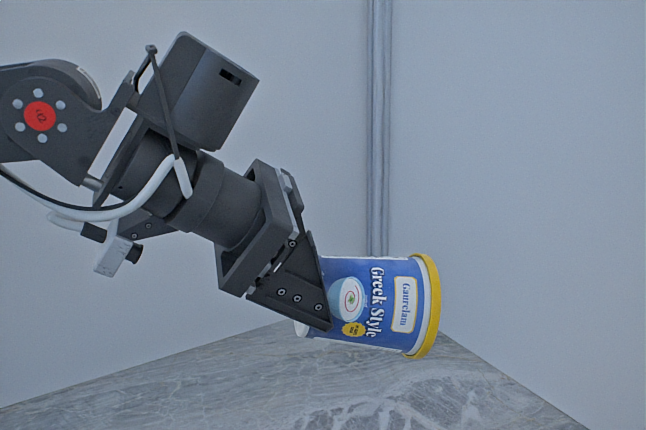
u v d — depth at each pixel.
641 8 0.629
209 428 0.819
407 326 0.502
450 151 0.927
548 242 0.796
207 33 0.868
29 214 0.815
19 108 0.364
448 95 0.907
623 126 0.672
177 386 0.910
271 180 0.474
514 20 0.773
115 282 0.905
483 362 0.949
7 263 0.818
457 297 0.981
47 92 0.364
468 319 0.968
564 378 0.818
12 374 0.865
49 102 0.366
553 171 0.767
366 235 1.132
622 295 0.715
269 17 0.910
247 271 0.434
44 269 0.846
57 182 0.822
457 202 0.936
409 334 0.505
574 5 0.695
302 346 1.006
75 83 0.375
